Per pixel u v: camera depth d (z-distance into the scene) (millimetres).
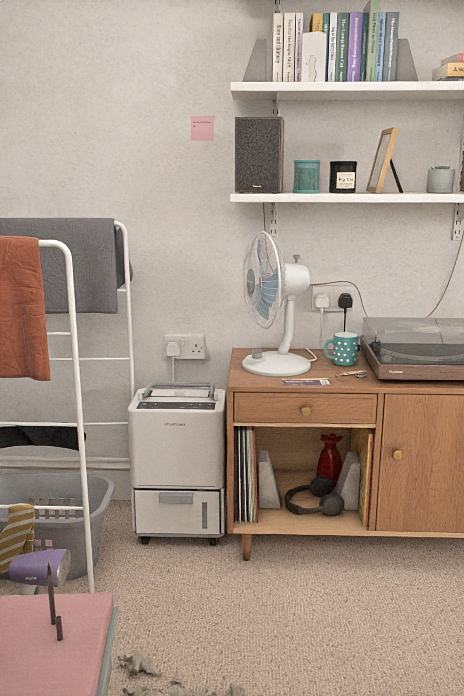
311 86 1808
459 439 1884
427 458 1904
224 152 2113
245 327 2272
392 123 2071
